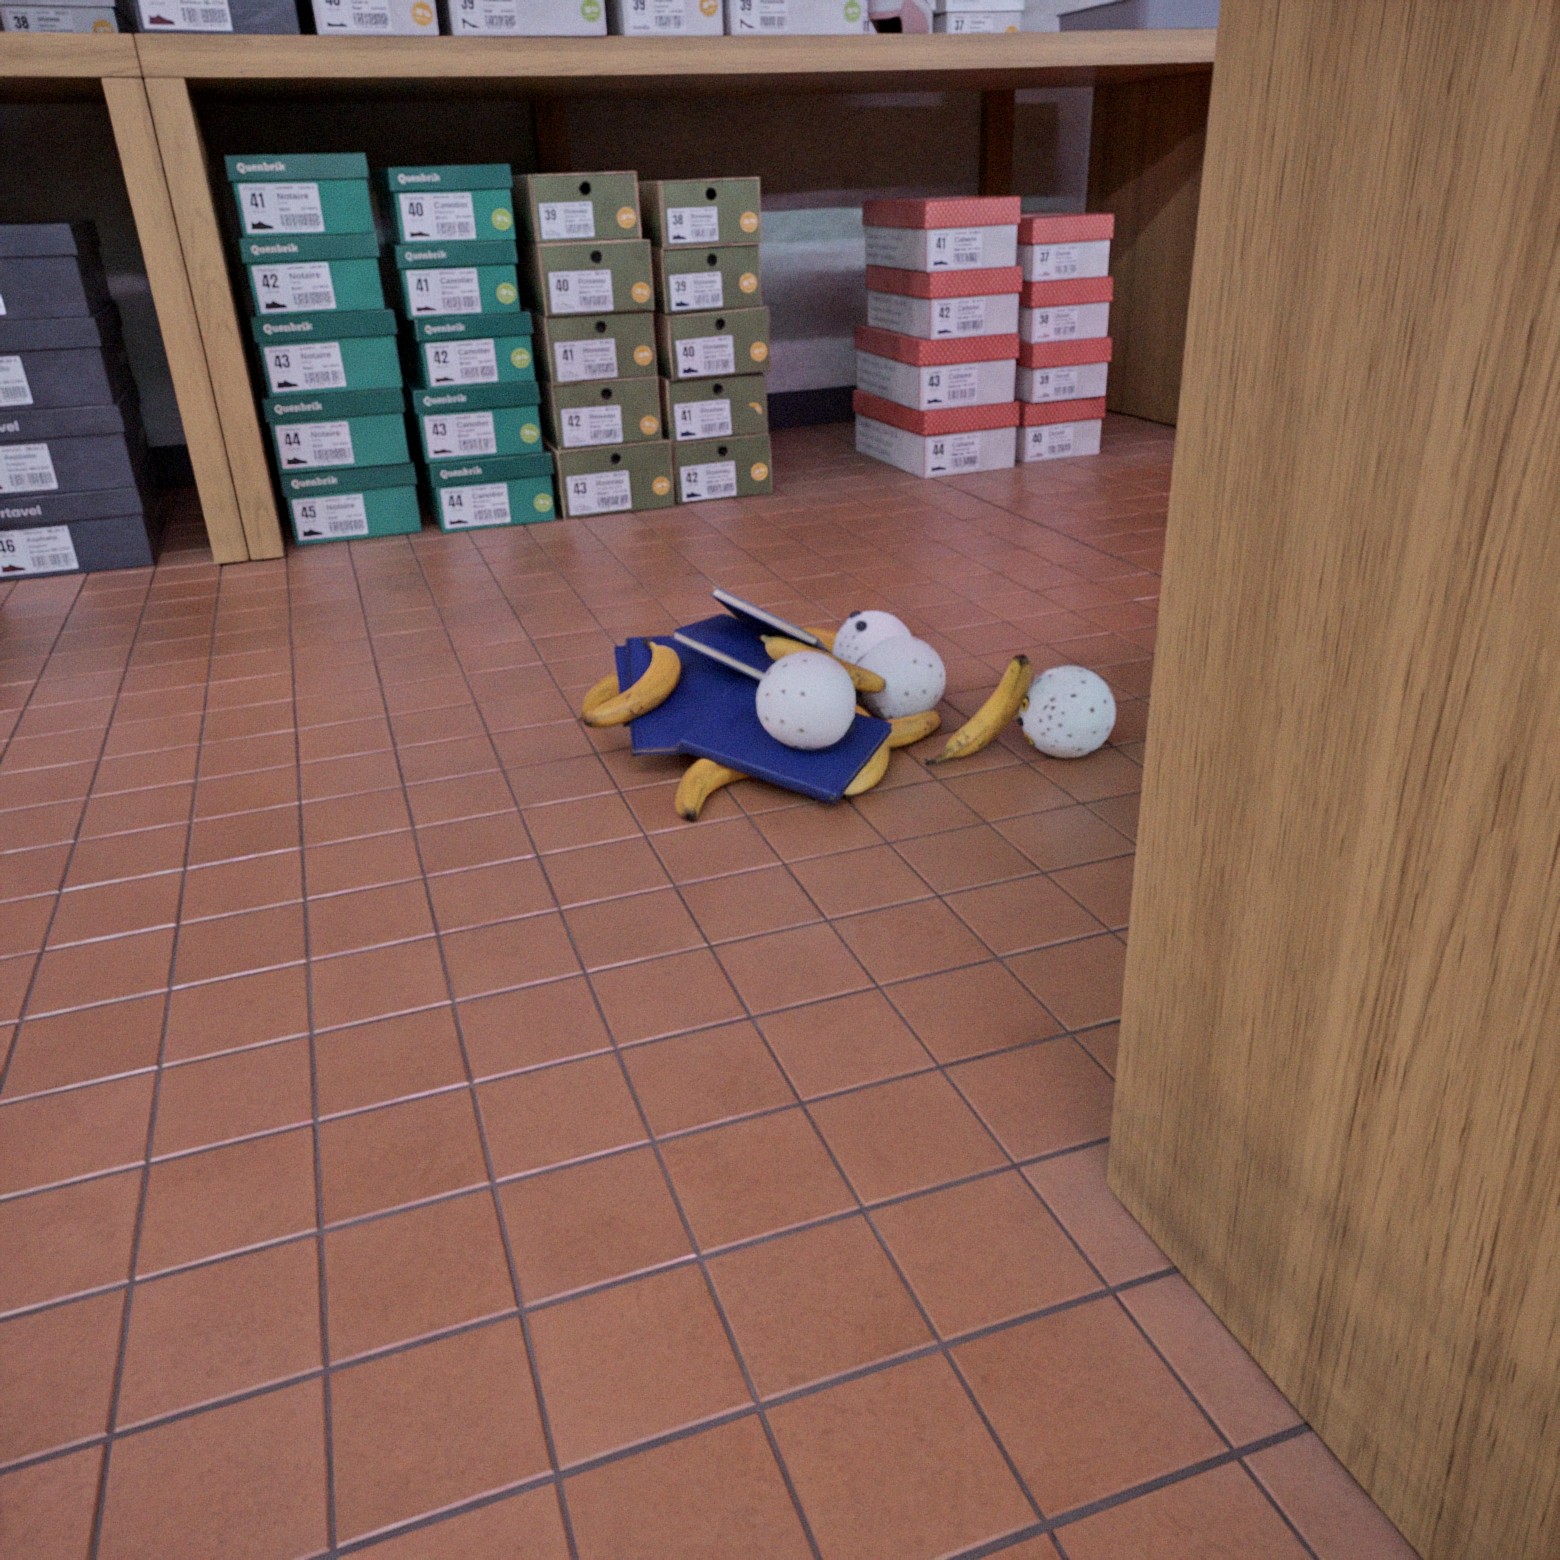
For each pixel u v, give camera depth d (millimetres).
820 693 1289
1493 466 461
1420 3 459
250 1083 952
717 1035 983
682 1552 618
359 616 1983
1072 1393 689
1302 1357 658
